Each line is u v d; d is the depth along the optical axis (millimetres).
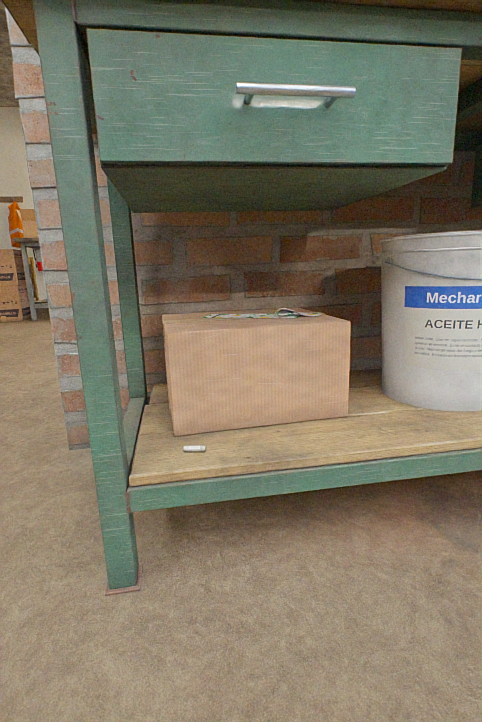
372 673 517
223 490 653
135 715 477
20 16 532
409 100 560
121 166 535
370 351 1270
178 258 1117
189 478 645
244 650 553
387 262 870
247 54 515
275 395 791
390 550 735
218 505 891
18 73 959
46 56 481
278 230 1143
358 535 778
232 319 867
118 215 968
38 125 989
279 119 538
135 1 485
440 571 682
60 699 498
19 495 957
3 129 6285
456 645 551
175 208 913
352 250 1187
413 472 705
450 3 534
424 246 796
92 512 880
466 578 665
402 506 866
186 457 683
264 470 664
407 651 544
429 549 735
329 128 551
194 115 521
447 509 850
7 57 4796
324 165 611
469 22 551
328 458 678
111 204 960
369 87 548
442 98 566
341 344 797
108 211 1058
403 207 1182
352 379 1105
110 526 633
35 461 1127
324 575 682
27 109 981
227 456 682
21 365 2300
